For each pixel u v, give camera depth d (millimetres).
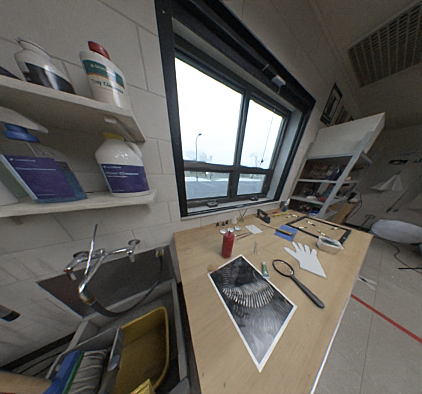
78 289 327
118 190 316
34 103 194
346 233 723
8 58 242
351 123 811
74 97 186
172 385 493
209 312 293
